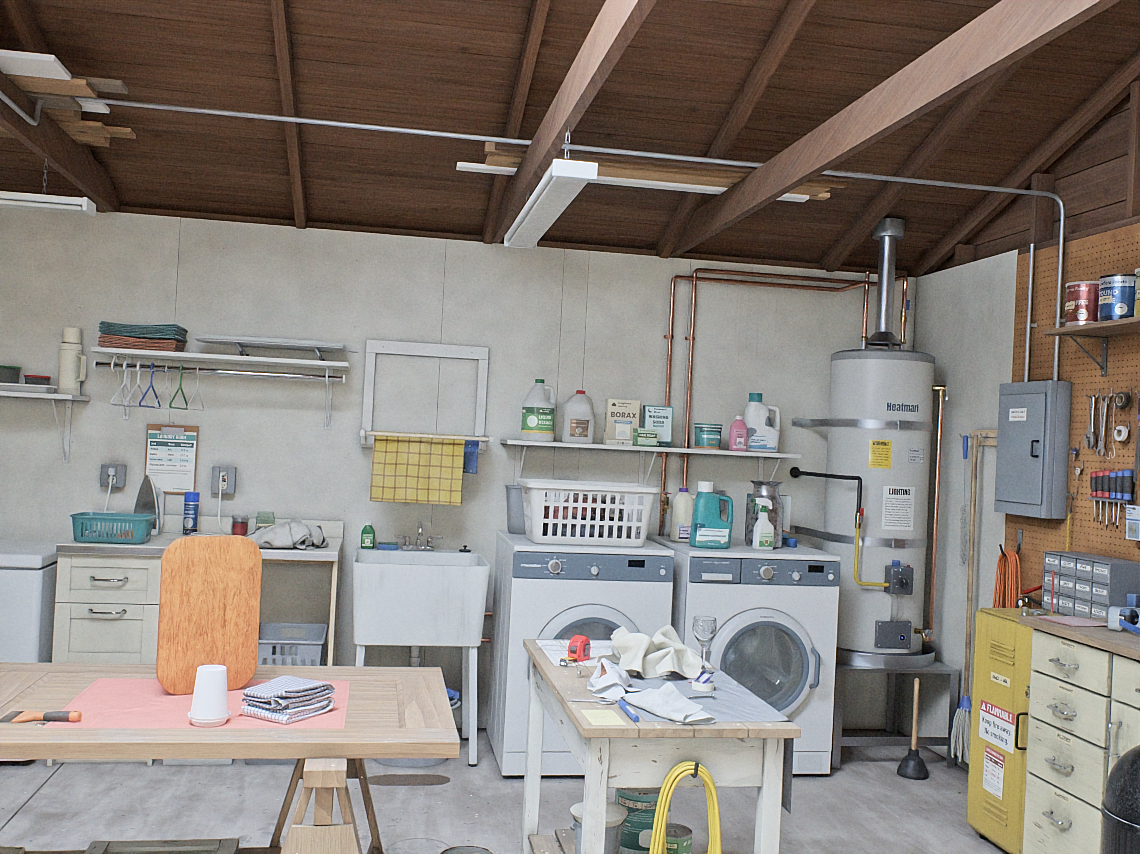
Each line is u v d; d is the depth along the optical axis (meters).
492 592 5.195
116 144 4.538
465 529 5.173
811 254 5.520
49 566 4.418
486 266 5.198
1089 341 4.195
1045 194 4.350
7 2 3.593
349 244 5.084
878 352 4.978
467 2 3.740
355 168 4.727
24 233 4.832
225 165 4.696
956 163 4.728
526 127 4.446
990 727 3.934
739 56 4.027
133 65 4.048
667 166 4.187
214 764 4.441
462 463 4.789
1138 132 4.009
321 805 2.293
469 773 4.495
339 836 2.303
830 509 5.134
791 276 5.426
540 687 3.140
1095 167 4.360
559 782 4.437
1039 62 4.074
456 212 5.092
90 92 3.570
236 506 4.987
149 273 4.925
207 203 4.996
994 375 4.834
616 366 5.309
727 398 5.409
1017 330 4.676
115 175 4.764
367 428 5.077
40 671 2.851
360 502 5.087
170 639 2.694
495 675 4.823
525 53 3.870
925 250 5.489
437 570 4.525
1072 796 3.360
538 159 3.681
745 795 4.392
